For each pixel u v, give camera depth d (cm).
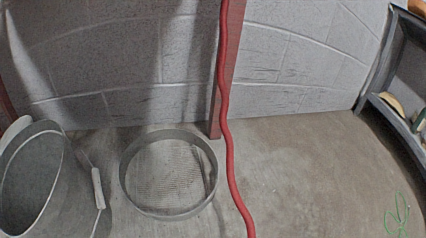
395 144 61.9
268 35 41.7
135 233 25.9
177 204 33.8
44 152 19.8
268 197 37.5
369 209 30.2
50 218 8.4
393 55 61.3
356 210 31.3
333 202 35.1
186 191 37.0
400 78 62.2
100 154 40.2
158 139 48.2
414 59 41.2
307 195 37.8
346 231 26.4
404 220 18.5
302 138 57.3
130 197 32.6
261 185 40.4
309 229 29.4
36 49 21.3
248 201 36.4
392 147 58.7
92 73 35.2
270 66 49.6
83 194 17.4
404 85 58.9
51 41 23.1
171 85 46.0
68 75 32.1
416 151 30.5
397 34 46.6
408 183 33.6
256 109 61.7
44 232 6.7
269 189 39.5
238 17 27.9
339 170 45.2
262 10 35.9
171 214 31.6
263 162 46.8
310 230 29.1
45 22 18.4
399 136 67.6
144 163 41.2
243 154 48.6
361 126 71.9
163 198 34.4
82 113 41.9
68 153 15.8
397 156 51.8
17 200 8.7
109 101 43.0
